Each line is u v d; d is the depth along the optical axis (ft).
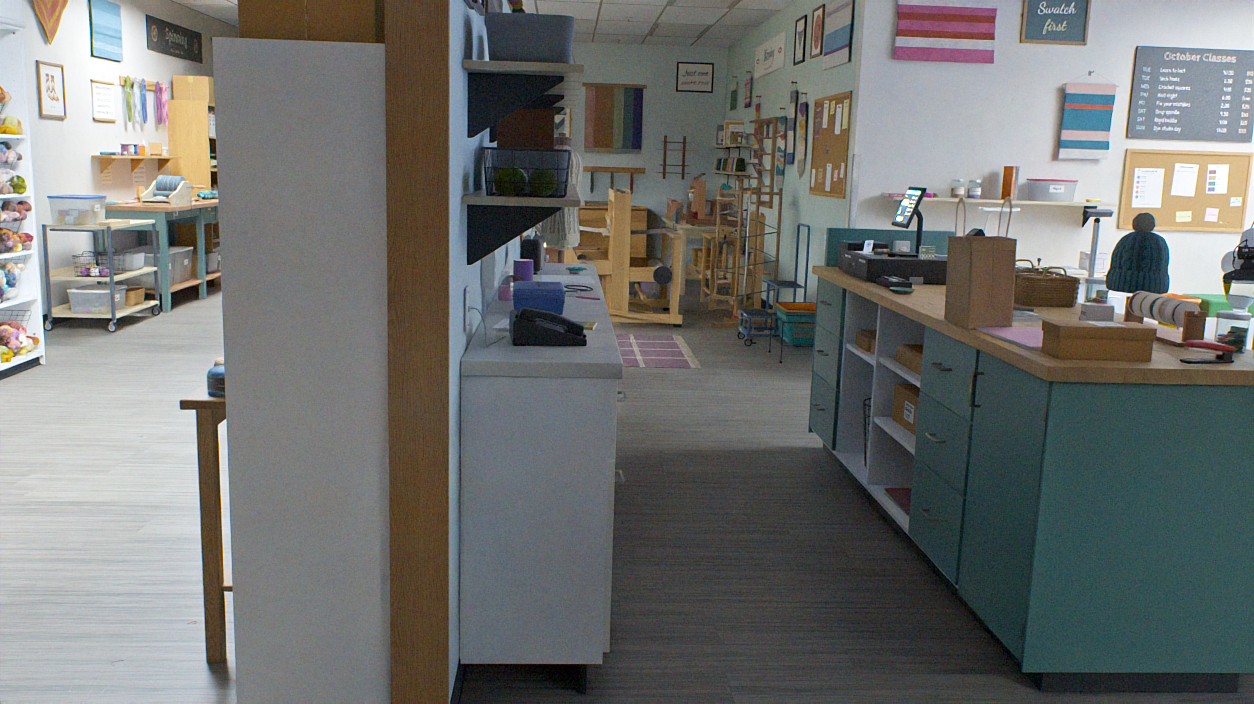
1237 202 24.923
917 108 24.153
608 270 30.111
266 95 7.324
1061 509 9.223
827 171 26.569
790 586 11.902
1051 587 9.350
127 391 20.331
